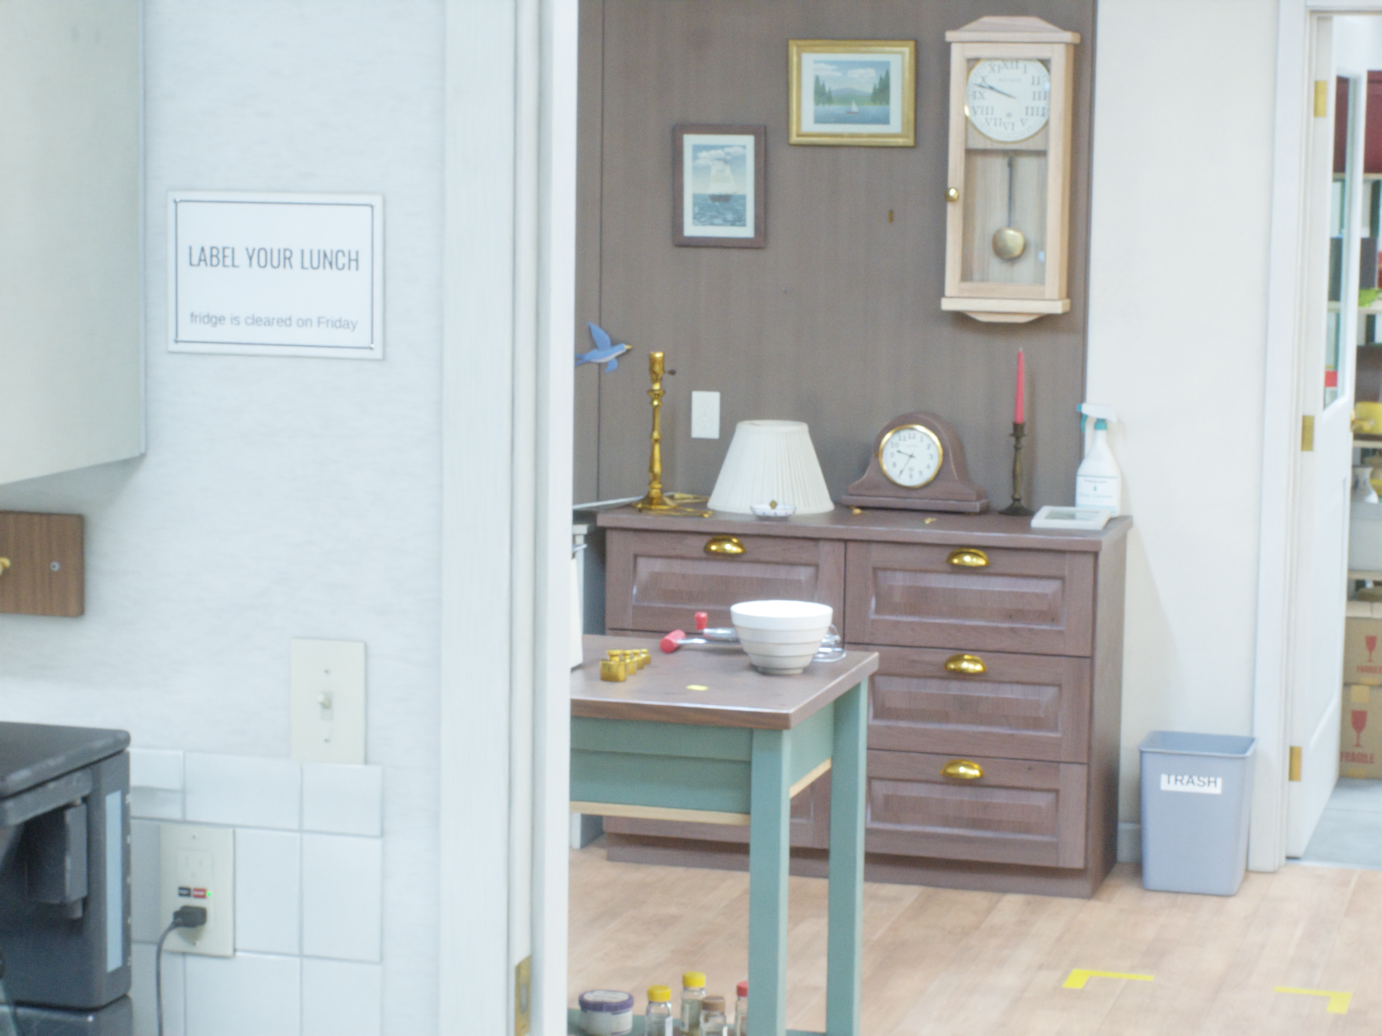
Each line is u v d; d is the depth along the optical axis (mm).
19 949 2690
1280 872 7744
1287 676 7748
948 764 7443
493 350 2687
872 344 7871
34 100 2571
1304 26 7501
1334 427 8205
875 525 7449
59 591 2816
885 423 7884
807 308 7907
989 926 7169
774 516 7513
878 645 7469
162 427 2793
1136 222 7666
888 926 7156
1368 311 9129
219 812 2812
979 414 7817
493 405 2692
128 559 2816
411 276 2714
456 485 2709
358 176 2717
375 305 2721
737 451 7718
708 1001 5199
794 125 7847
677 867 7699
